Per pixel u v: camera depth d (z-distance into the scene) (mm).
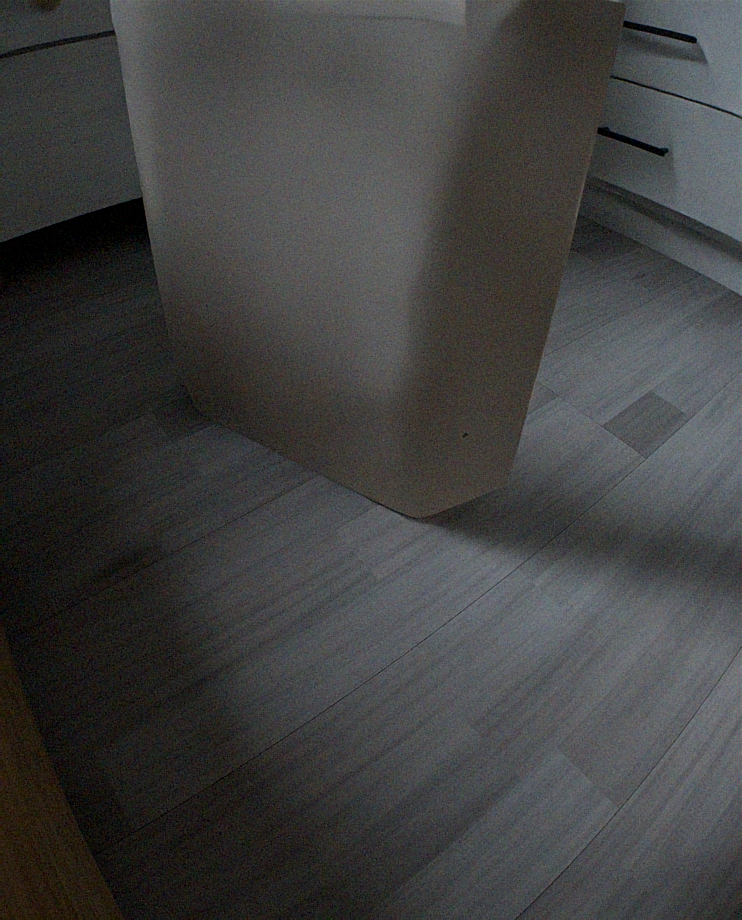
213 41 298
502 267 319
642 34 746
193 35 301
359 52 262
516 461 558
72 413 589
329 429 479
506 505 517
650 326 770
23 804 170
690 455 574
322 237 358
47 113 640
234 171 362
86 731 349
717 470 559
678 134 795
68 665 383
